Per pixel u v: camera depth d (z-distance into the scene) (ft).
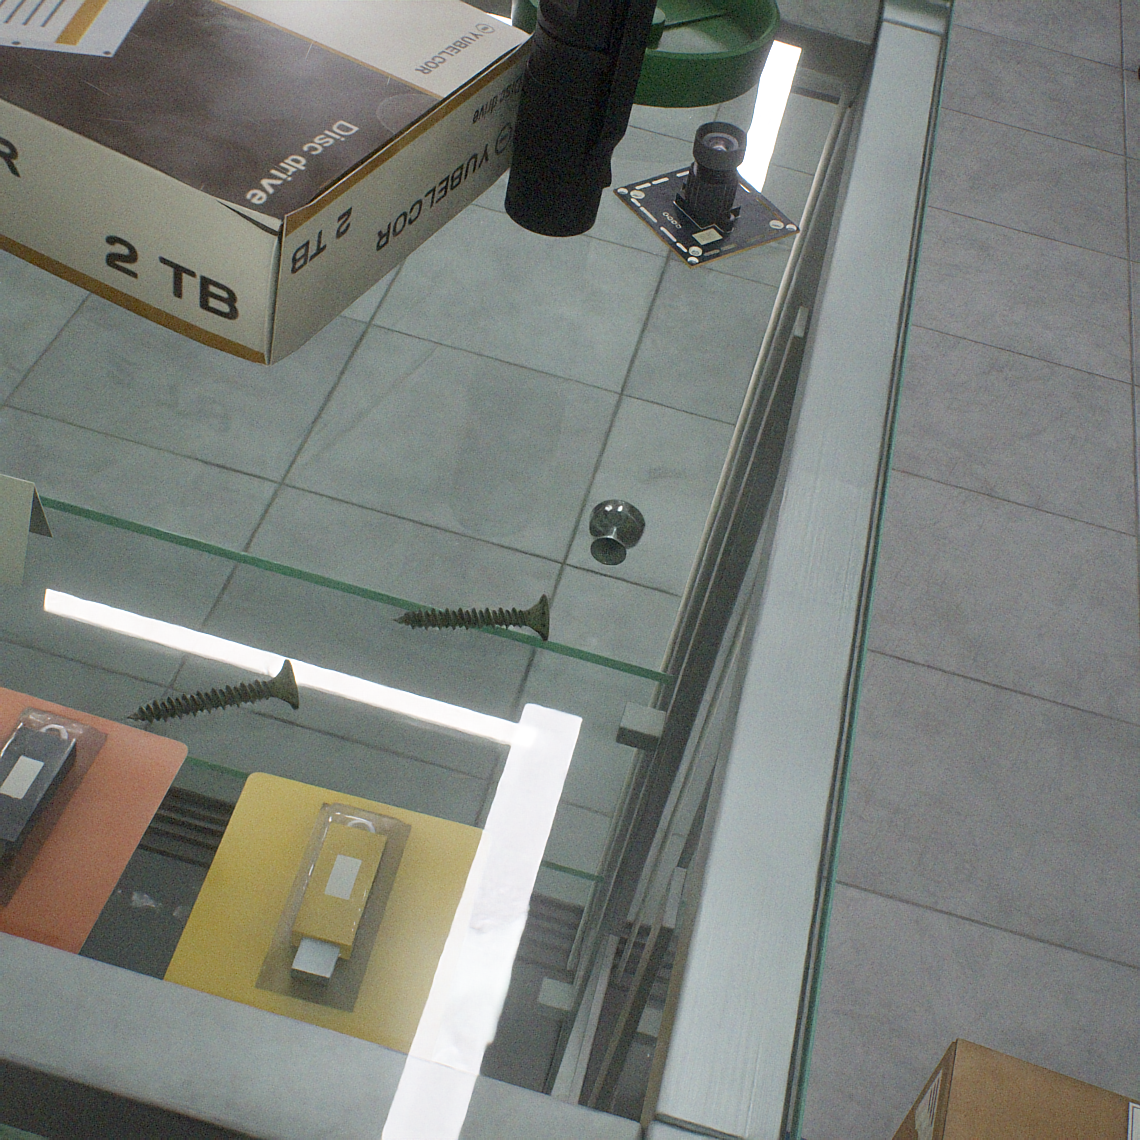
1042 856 5.252
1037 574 6.196
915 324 7.219
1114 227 8.083
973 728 5.591
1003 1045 4.741
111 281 1.356
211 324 1.334
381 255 1.432
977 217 7.937
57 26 1.387
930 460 6.570
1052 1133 2.193
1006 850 5.245
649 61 1.714
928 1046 4.698
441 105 1.408
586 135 1.483
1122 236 8.036
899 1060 4.651
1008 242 7.824
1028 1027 4.797
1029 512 6.444
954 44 9.199
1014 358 7.161
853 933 4.926
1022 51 9.278
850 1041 4.668
